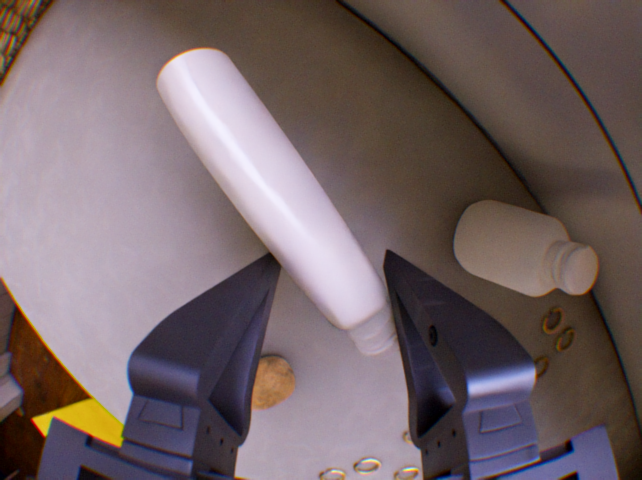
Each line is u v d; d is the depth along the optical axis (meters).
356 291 0.104
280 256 0.098
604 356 0.268
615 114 0.097
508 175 0.235
